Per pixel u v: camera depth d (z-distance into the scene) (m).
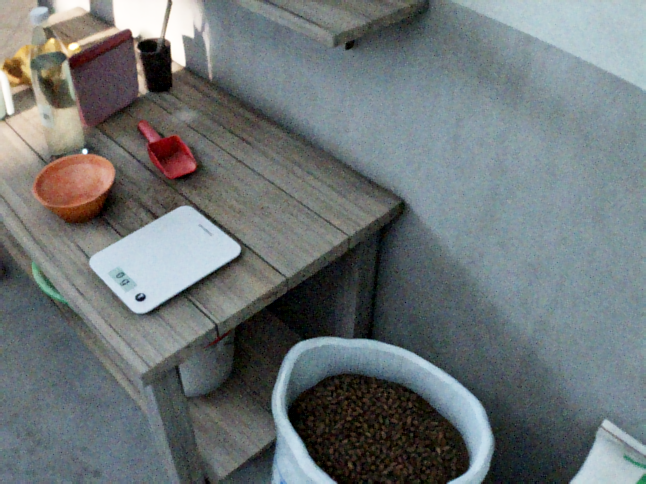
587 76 0.894
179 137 1.368
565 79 0.924
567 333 1.154
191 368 1.495
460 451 1.117
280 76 1.414
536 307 1.183
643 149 0.879
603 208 0.979
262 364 1.671
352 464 1.083
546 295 1.152
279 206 1.289
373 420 1.155
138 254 1.162
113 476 1.671
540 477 1.401
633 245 0.966
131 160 1.389
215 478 1.439
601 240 1.009
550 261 1.109
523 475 1.445
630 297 1.013
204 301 1.113
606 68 0.864
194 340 1.055
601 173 0.953
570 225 1.042
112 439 1.753
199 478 1.386
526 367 1.276
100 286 1.129
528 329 1.224
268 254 1.195
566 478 1.335
